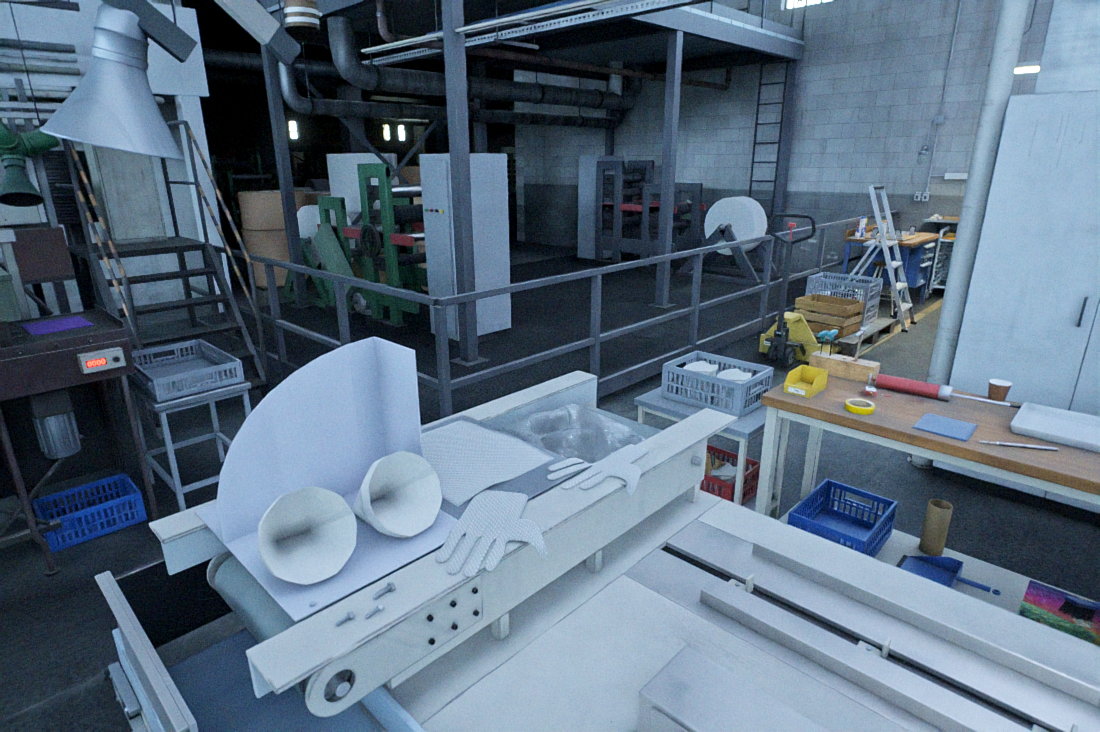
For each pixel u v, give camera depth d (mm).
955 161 8042
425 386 5038
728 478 2903
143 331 6759
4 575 2762
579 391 1675
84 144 4683
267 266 4740
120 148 2032
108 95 2041
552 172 12905
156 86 6602
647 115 11039
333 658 751
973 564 2493
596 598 1203
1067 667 1030
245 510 981
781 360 5609
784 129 9120
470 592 998
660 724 835
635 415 4433
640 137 11243
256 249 8765
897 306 6461
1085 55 3118
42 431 2705
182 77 6752
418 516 1017
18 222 4110
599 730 925
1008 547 2900
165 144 2167
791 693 986
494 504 1068
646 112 11039
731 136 10054
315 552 928
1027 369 3084
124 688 1048
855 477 3548
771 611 1165
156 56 6545
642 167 10588
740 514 1483
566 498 1096
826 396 2402
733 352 5852
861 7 8377
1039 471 1845
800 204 9539
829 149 9069
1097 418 2117
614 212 10183
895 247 6710
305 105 7177
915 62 8097
